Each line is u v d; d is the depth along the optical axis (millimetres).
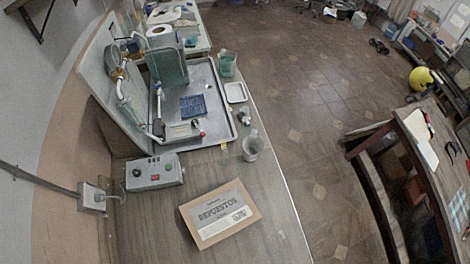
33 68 286
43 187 277
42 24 299
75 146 446
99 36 359
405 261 760
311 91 1955
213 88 854
